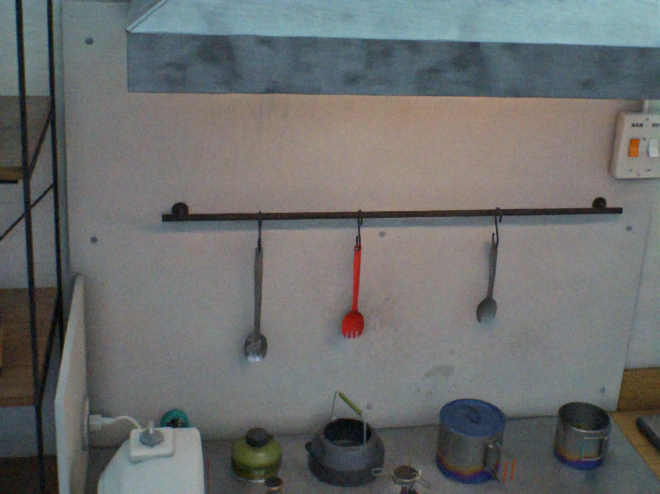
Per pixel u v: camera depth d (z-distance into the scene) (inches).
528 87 47.31
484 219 69.16
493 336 72.51
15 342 55.34
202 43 42.93
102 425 61.86
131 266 64.08
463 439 66.30
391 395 72.07
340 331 69.33
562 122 68.15
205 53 43.10
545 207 70.02
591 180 70.20
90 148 60.95
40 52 58.83
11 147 49.00
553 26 47.21
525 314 72.56
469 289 70.72
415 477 57.92
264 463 65.36
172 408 68.15
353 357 70.26
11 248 62.27
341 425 70.41
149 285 64.81
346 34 44.41
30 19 58.08
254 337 66.72
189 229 64.21
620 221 71.91
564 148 68.85
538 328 73.24
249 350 67.02
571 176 69.71
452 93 46.48
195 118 61.92
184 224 64.02
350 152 65.14
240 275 66.12
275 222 65.49
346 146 64.94
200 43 42.91
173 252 64.46
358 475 65.79
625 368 77.01
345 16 44.73
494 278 69.13
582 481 68.52
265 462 65.39
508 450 71.42
